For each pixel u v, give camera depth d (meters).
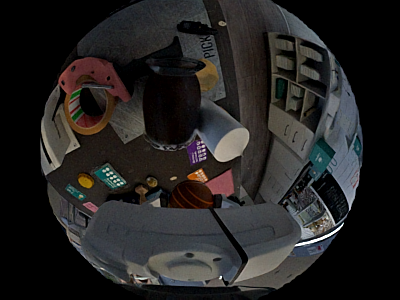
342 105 0.737
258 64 1.224
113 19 0.086
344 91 0.584
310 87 0.870
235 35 0.922
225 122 0.198
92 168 0.257
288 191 2.149
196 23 0.145
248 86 1.379
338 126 0.940
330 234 0.926
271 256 0.056
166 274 0.064
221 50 0.219
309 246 1.560
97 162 0.256
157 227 0.090
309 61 0.829
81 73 0.097
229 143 0.191
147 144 0.293
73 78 0.091
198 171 0.430
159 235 0.084
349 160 0.799
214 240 0.082
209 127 0.209
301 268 1.049
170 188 0.431
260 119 1.822
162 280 4.791
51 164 0.109
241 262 0.055
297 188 2.309
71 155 0.205
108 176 0.278
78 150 0.211
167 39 0.169
